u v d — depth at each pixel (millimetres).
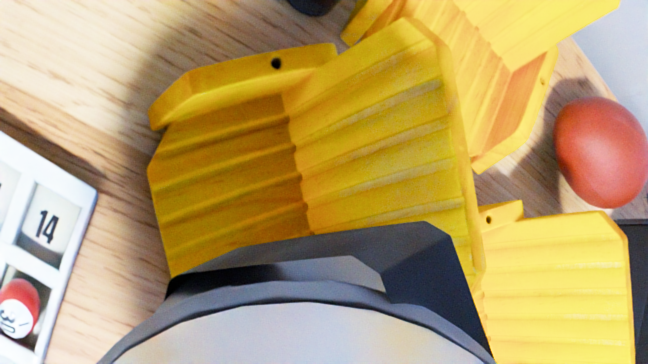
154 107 158
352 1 210
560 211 320
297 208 203
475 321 60
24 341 140
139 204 166
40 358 140
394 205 173
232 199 185
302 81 179
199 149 172
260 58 158
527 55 256
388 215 178
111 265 162
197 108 162
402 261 52
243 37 181
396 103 157
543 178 306
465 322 58
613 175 275
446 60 145
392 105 159
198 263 178
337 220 194
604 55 335
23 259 132
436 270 56
